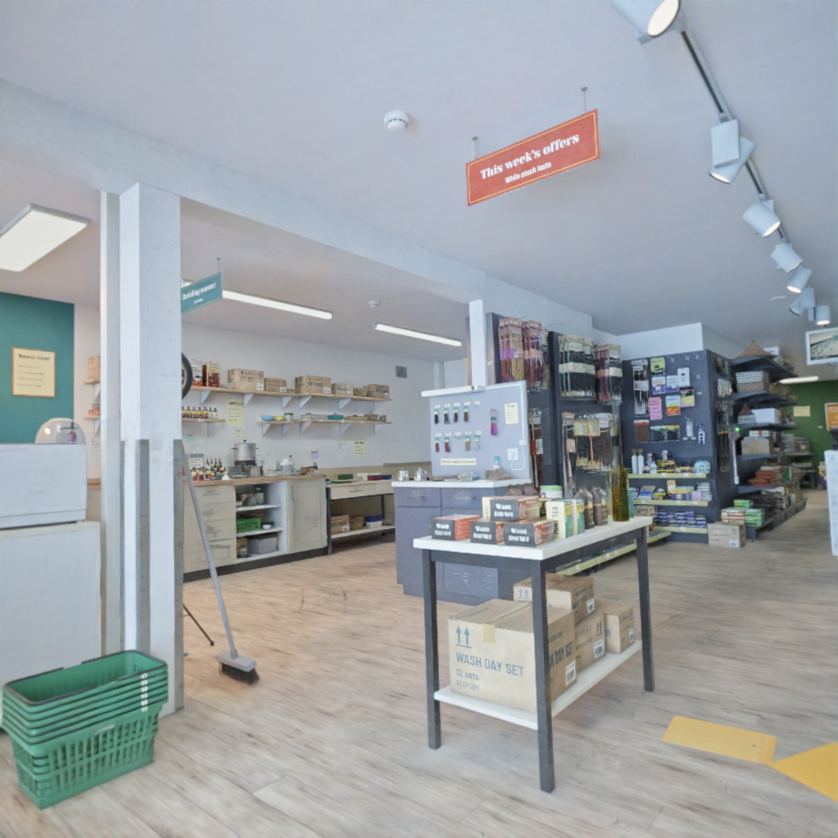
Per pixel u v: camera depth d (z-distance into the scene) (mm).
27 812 1767
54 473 2443
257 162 2749
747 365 7934
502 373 4522
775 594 4040
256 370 6152
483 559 1951
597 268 4525
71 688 2067
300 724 2294
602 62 2120
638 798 1738
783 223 3726
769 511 7121
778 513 7314
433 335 6776
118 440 2658
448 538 2046
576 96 2318
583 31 1960
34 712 1752
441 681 2684
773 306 5963
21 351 4684
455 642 2065
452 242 3869
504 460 4312
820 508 9222
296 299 5122
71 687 2068
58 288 4584
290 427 6698
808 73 2221
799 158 2882
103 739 1907
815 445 13316
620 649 2397
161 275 2522
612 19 1909
